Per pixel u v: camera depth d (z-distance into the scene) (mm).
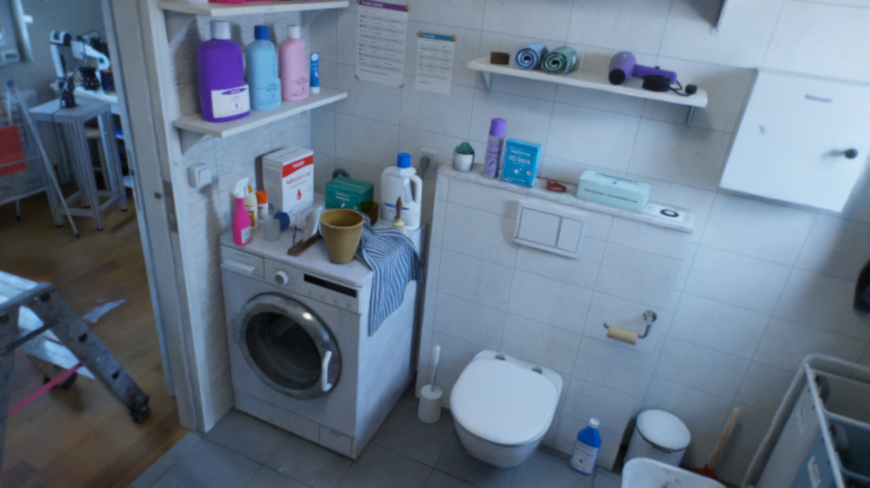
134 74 1657
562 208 1955
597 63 1882
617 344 2080
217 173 1986
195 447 2236
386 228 2138
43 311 1808
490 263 2159
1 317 1711
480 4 1956
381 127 2305
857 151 1576
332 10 2186
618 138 1951
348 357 2007
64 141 4251
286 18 2112
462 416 1896
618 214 1880
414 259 2209
